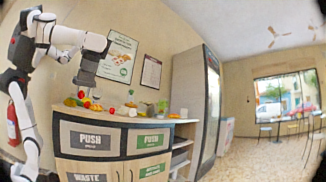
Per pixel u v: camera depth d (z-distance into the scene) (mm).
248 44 2498
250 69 3111
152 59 1475
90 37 292
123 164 502
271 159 796
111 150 479
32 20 100
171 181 882
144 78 1350
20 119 151
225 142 1647
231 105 3551
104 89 1005
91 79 391
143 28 1442
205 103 1145
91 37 295
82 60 333
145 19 1488
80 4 780
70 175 264
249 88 3056
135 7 1372
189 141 1028
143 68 1357
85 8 839
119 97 1111
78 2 755
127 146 549
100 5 979
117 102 1088
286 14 680
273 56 2245
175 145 881
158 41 1622
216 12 1840
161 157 697
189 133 1120
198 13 2023
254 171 759
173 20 2017
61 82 690
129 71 1215
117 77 1106
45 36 165
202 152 990
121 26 1196
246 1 1195
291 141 852
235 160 1349
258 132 2348
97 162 402
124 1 1236
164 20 1807
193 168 992
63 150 294
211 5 1693
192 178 941
